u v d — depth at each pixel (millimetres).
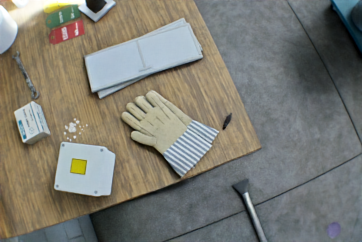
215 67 865
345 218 1574
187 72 864
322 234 1560
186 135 795
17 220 772
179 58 849
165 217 1624
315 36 1870
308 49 1847
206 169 795
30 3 956
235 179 1663
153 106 821
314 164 1664
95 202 782
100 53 867
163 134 796
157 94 844
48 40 911
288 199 1622
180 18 910
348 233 1550
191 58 846
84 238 1418
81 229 1431
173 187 1664
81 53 893
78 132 831
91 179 683
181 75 862
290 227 1582
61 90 865
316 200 1612
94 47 896
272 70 1817
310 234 1565
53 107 853
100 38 903
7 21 858
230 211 1620
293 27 1890
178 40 865
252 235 1582
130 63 852
